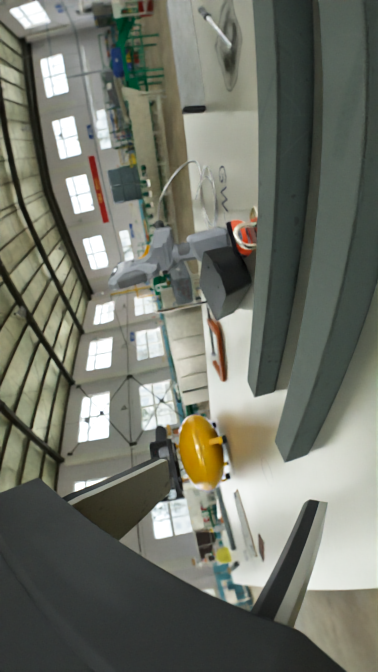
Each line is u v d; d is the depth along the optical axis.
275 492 0.525
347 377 0.236
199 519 9.373
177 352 4.348
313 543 0.058
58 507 0.062
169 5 0.328
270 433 0.505
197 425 1.162
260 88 0.190
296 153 0.208
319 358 0.217
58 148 19.086
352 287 0.174
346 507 0.251
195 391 5.056
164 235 0.521
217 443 1.133
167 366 18.023
